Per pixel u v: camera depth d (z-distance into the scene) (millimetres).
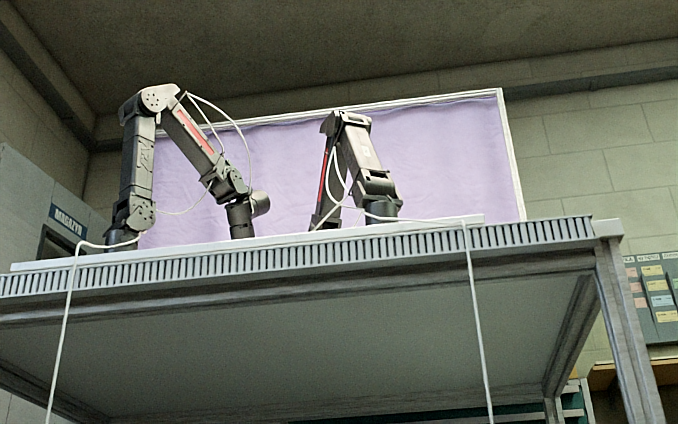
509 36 3623
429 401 1838
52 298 1182
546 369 1707
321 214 1555
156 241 2279
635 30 3622
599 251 1101
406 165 2297
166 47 3591
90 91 3864
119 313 1199
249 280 1151
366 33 3562
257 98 3931
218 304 1180
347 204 2247
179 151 2466
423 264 1134
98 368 1571
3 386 1523
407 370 1680
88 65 3683
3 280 1189
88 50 3587
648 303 2977
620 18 3543
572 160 3416
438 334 1467
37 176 2985
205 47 3602
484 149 2286
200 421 1900
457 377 1749
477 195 2203
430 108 2397
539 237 1084
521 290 1279
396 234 1122
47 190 3030
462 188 2233
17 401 2634
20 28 3351
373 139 2378
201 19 3433
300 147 2398
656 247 3127
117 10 3360
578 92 3611
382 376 1715
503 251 1095
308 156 2371
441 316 1377
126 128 1441
